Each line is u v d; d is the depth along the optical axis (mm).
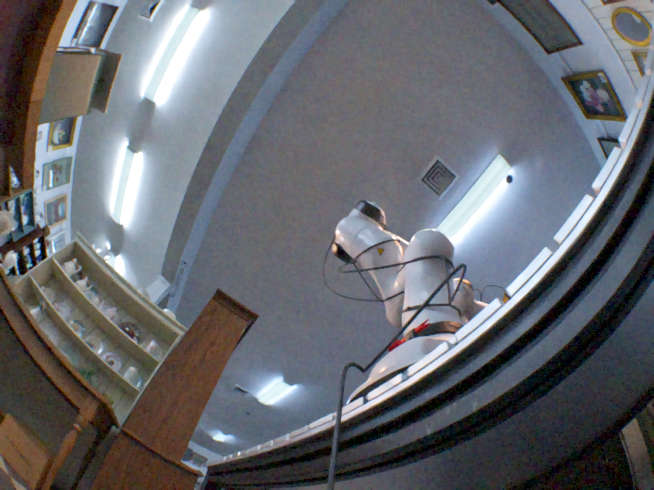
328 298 3403
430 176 2545
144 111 2337
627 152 88
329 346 3813
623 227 93
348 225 701
